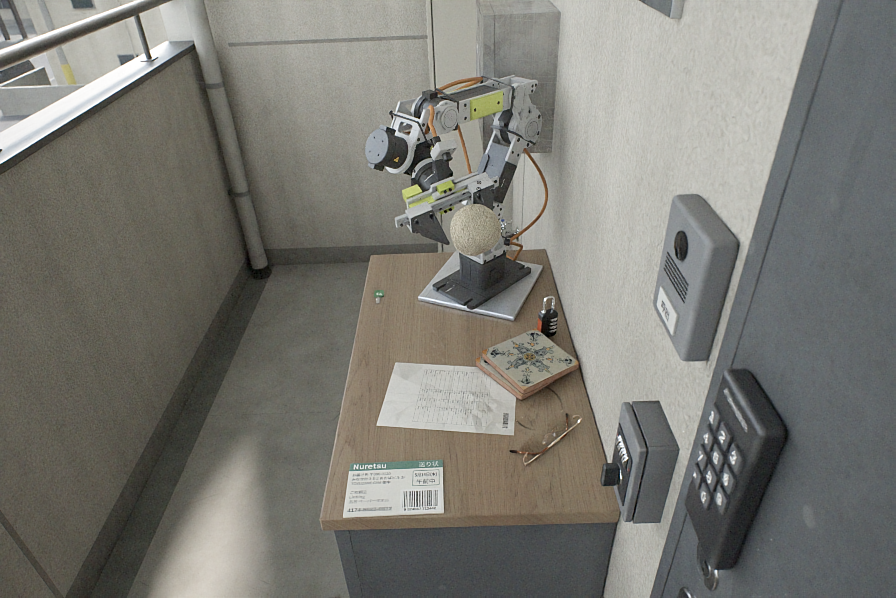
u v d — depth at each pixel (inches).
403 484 36.69
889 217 12.31
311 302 113.18
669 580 26.32
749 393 17.40
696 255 20.24
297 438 84.93
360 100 106.18
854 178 13.34
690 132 23.08
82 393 66.65
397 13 98.30
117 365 73.69
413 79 104.22
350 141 110.35
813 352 15.10
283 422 87.61
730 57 19.61
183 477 79.91
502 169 48.57
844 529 14.11
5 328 55.61
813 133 14.79
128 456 75.44
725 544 19.02
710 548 19.71
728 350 19.83
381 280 56.25
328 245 122.59
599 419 39.74
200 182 99.85
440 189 40.55
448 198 41.21
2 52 59.07
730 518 18.35
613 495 35.61
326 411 89.17
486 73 50.94
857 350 13.43
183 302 92.12
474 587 39.46
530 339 46.21
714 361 21.62
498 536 36.35
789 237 16.00
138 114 80.68
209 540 71.91
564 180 49.22
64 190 64.74
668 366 26.37
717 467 18.68
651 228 28.00
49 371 61.40
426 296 52.99
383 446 39.39
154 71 84.57
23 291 58.09
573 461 37.81
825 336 14.58
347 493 36.29
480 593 39.87
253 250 117.61
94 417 68.70
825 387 14.65
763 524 17.91
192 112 97.66
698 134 22.34
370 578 38.78
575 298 46.34
